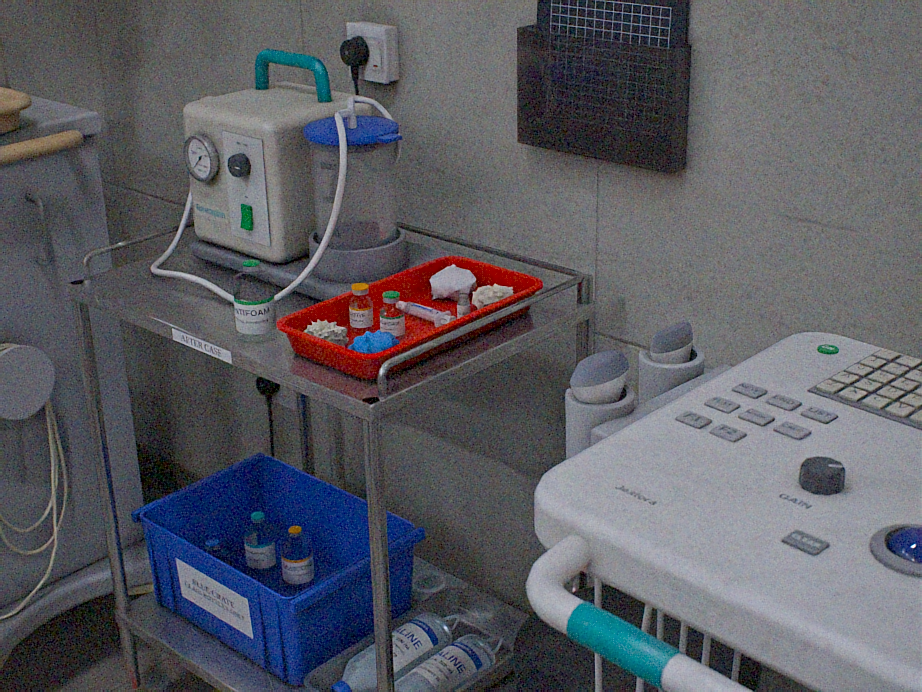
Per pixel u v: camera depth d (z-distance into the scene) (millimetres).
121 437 2232
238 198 1823
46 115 2011
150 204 2606
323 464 2478
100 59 2570
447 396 2180
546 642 1722
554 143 1861
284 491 2202
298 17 2144
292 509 2200
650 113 1720
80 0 2554
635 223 1807
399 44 2008
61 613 2226
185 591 2018
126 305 1783
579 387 1130
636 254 1822
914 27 1462
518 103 1883
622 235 1829
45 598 2169
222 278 1872
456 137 1986
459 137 1982
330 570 2164
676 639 1707
